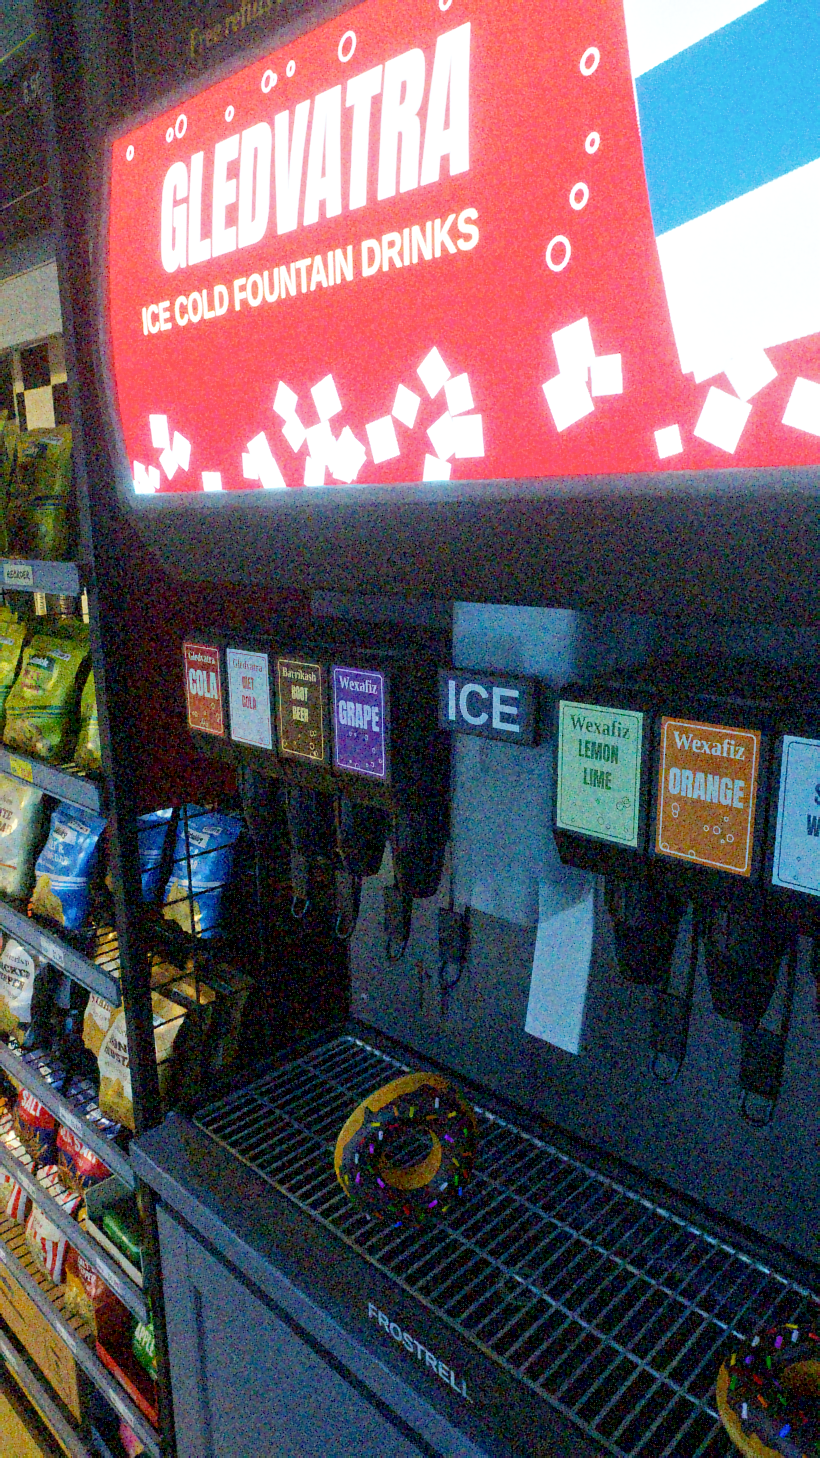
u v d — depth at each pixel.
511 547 0.441
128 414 0.609
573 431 0.383
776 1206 0.613
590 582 0.427
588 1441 0.491
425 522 0.466
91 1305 1.412
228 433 0.542
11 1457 1.716
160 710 1.078
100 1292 1.413
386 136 0.422
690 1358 0.596
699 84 0.320
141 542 1.029
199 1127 0.758
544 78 0.362
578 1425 0.507
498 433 0.410
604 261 0.355
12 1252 1.682
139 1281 1.216
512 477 0.412
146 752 1.073
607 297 0.357
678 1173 0.663
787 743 0.393
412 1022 0.840
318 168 0.454
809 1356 0.508
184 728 1.104
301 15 0.456
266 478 0.530
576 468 0.388
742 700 0.422
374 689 0.567
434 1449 0.762
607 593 0.425
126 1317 1.403
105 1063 1.257
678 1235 0.638
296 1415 0.899
